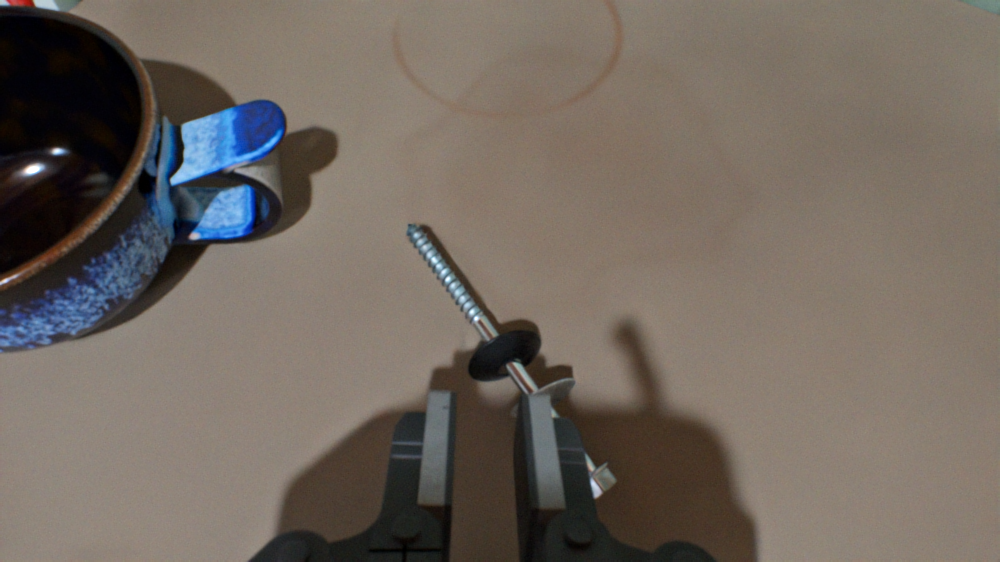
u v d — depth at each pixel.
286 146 0.254
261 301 0.223
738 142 0.252
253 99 0.265
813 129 0.255
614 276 0.226
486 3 0.289
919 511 0.190
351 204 0.241
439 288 0.225
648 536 0.188
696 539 0.187
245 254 0.232
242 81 0.270
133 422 0.205
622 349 0.214
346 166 0.249
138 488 0.196
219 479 0.196
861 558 0.184
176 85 0.269
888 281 0.224
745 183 0.243
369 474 0.197
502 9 0.287
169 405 0.207
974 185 0.242
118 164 0.233
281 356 0.214
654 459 0.198
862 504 0.191
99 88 0.215
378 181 0.246
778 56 0.272
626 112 0.260
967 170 0.245
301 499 0.194
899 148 0.250
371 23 0.284
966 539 0.186
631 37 0.278
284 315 0.221
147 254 0.193
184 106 0.264
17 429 0.204
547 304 0.222
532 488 0.130
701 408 0.205
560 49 0.276
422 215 0.239
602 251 0.231
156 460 0.199
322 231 0.236
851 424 0.202
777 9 0.285
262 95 0.266
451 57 0.274
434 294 0.224
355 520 0.191
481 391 0.208
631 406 0.205
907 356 0.212
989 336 0.215
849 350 0.213
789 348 0.213
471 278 0.227
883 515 0.190
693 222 0.236
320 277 0.227
